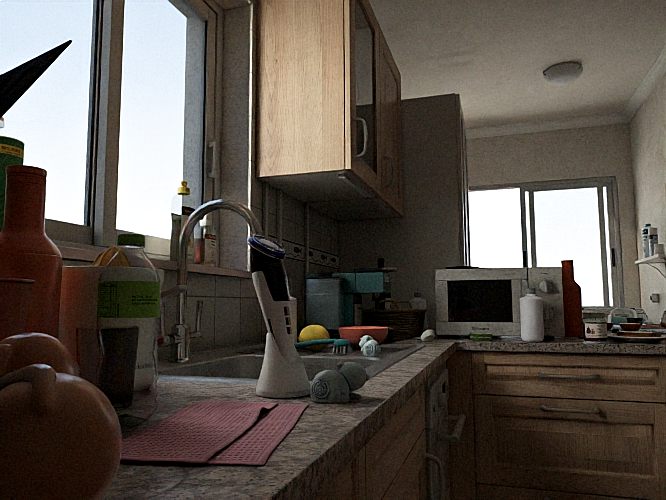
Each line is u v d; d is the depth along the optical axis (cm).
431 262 243.8
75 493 21.1
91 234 121.0
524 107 434.6
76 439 21.1
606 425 162.8
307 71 168.9
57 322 64.8
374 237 253.6
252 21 173.7
